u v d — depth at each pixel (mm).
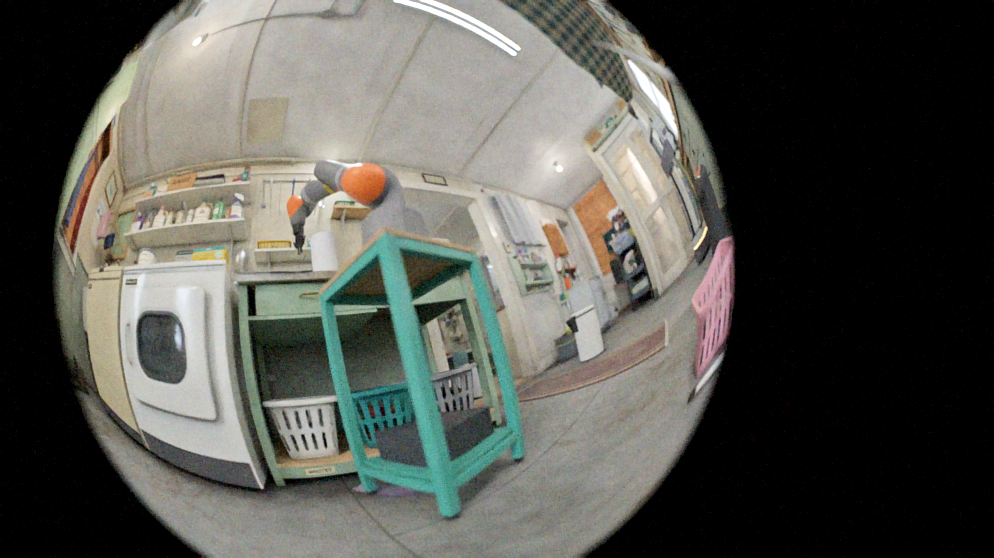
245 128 1602
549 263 2998
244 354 819
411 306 540
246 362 808
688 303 348
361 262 658
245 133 1650
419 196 2646
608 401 546
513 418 597
